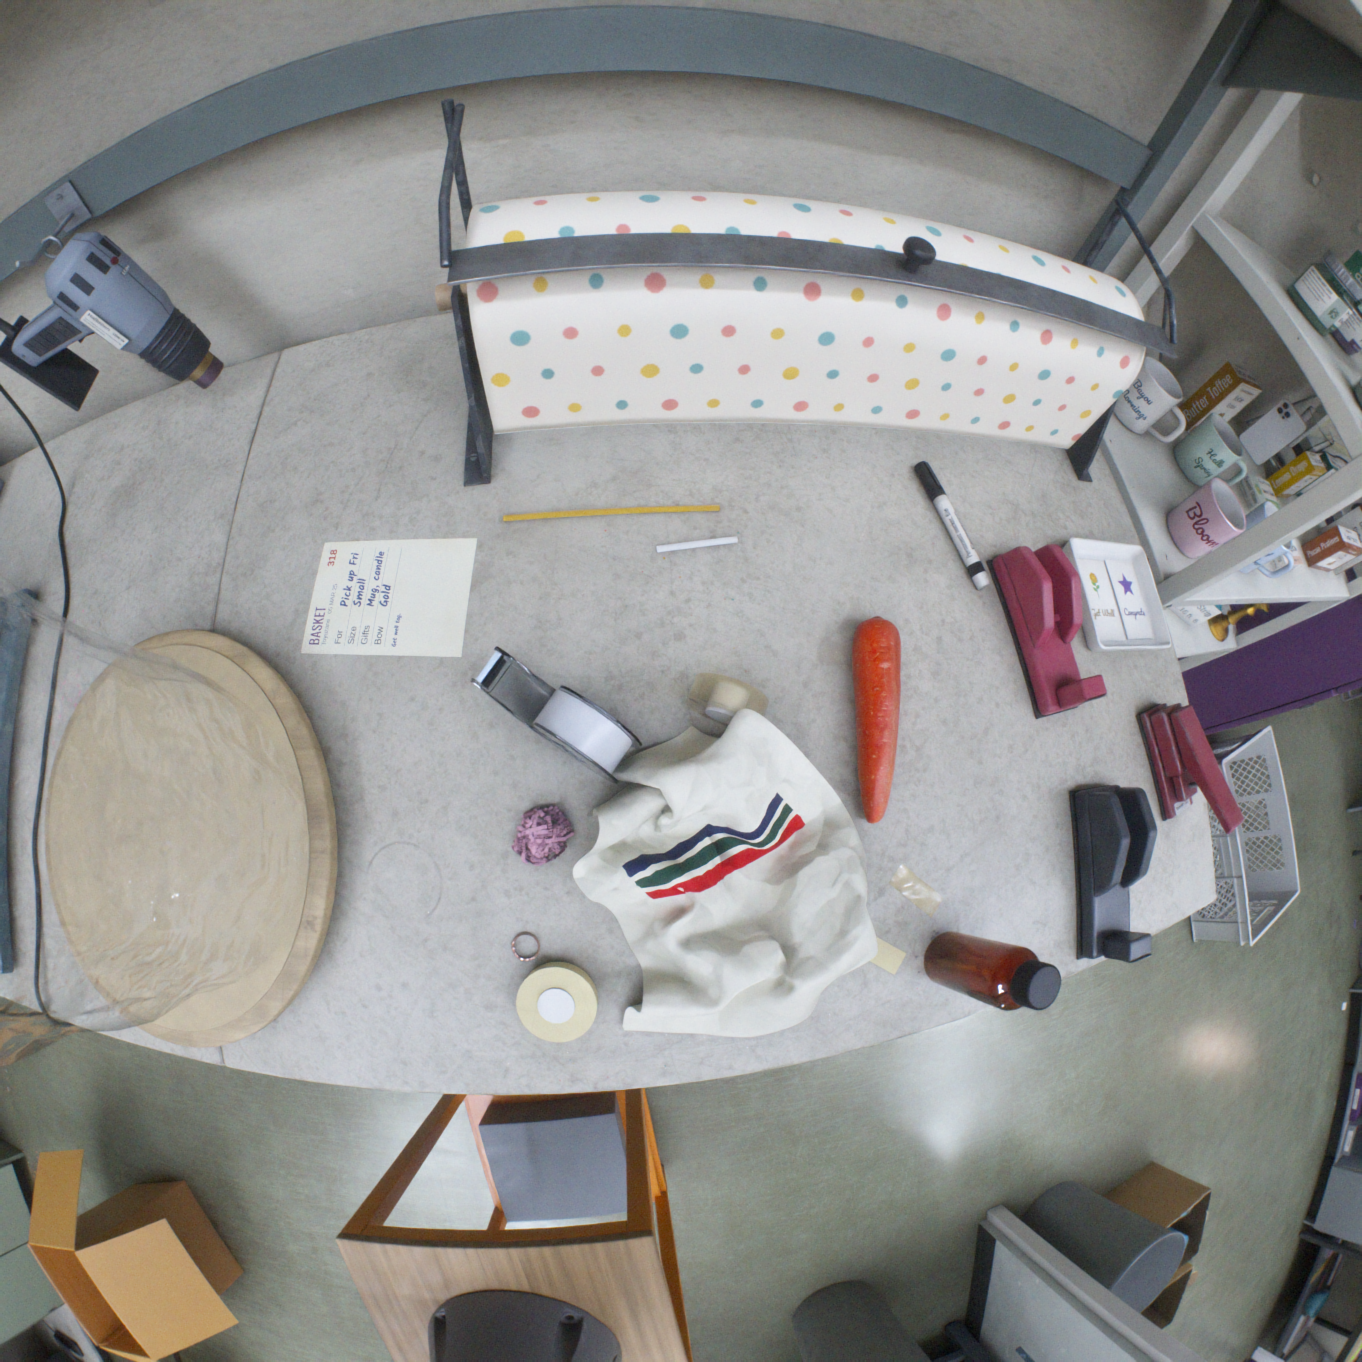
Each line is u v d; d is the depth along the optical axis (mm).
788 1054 363
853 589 465
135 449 493
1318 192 204
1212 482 478
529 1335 340
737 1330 881
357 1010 358
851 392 431
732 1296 923
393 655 435
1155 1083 1063
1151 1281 535
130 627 432
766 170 429
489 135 367
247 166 320
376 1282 389
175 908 331
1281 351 504
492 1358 300
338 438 493
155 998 308
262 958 328
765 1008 343
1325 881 1228
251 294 468
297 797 362
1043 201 412
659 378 408
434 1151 1031
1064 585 423
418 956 374
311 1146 1000
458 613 446
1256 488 577
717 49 273
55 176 213
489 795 409
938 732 434
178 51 176
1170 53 169
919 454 510
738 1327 885
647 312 349
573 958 379
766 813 379
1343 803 1326
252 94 229
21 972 322
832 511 485
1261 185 253
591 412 438
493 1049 357
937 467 507
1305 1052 1011
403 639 438
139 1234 575
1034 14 199
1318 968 1120
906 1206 1002
